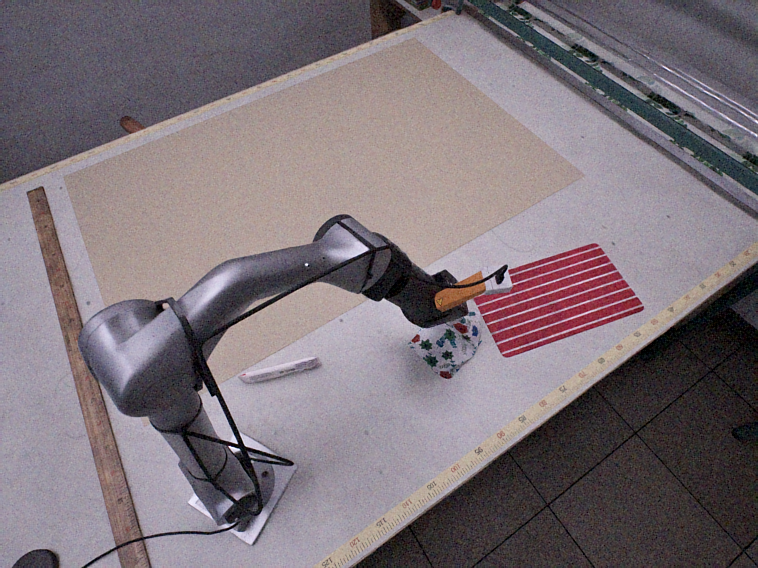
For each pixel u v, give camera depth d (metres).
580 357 0.780
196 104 2.039
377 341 0.808
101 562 0.637
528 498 1.406
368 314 0.838
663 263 0.879
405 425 0.726
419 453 0.703
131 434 0.732
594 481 1.426
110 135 1.927
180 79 1.914
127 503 0.672
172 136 1.125
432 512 1.393
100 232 0.963
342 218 0.443
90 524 0.663
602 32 1.148
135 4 1.623
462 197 0.985
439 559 1.326
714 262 0.876
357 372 0.777
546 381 0.758
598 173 1.014
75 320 0.844
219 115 1.164
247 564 0.630
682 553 1.316
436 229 0.939
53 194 1.031
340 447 0.711
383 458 0.700
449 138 1.089
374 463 0.697
